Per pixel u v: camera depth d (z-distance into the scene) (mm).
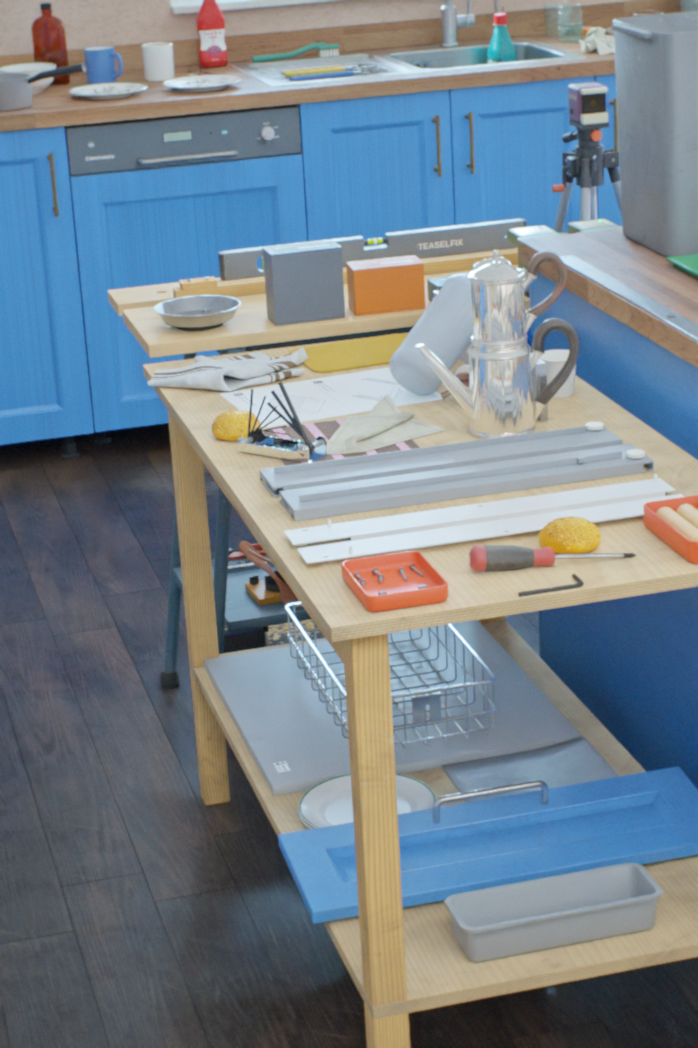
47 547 5151
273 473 3004
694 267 3429
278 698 3575
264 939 3395
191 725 4160
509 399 3130
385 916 2679
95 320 5635
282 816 3213
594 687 3739
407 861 3006
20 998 3271
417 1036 3117
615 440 3062
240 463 3107
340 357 3604
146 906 3513
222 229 5659
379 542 2737
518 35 6322
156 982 3293
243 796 3865
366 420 3256
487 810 3101
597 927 2824
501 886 2870
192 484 3650
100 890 3571
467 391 3154
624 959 2790
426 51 6117
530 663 3695
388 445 3146
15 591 4887
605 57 5811
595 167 4599
